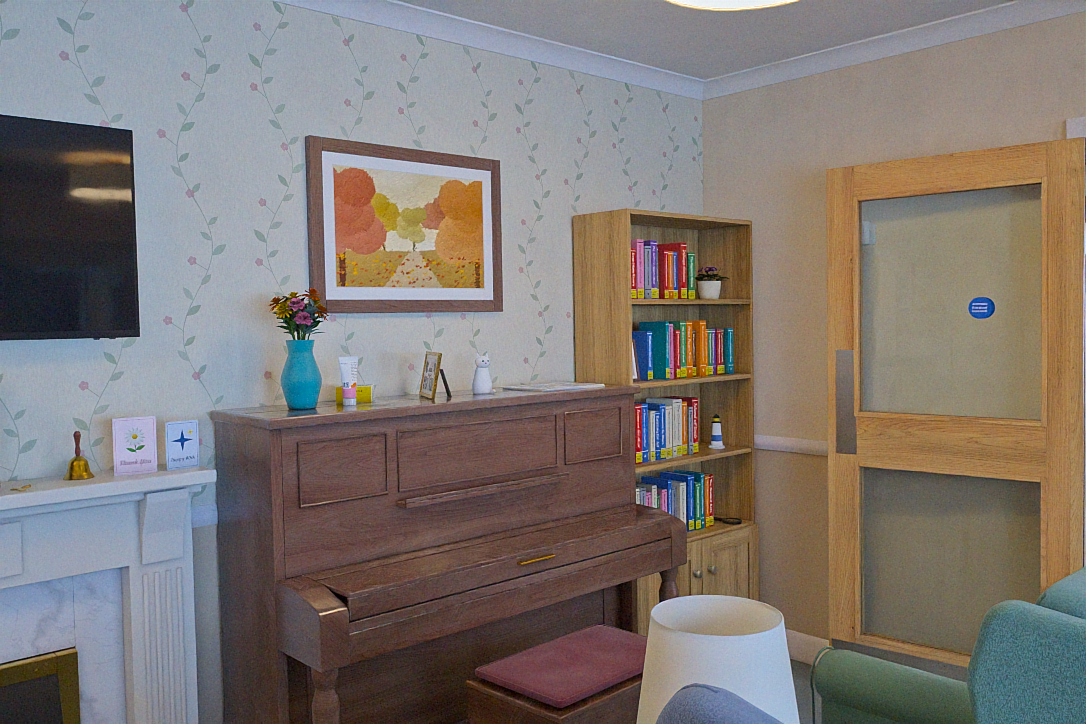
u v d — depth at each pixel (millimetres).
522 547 2812
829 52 3729
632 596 3443
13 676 2294
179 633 2530
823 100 3814
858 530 3560
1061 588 1405
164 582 2504
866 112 3677
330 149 2961
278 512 2486
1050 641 1322
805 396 3933
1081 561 3071
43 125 2349
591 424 3281
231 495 2663
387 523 2718
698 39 3560
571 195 3721
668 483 3789
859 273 3532
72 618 2411
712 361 3984
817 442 3889
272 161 2861
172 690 2517
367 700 2753
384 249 3108
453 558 2697
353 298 3032
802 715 3450
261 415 2535
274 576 2483
